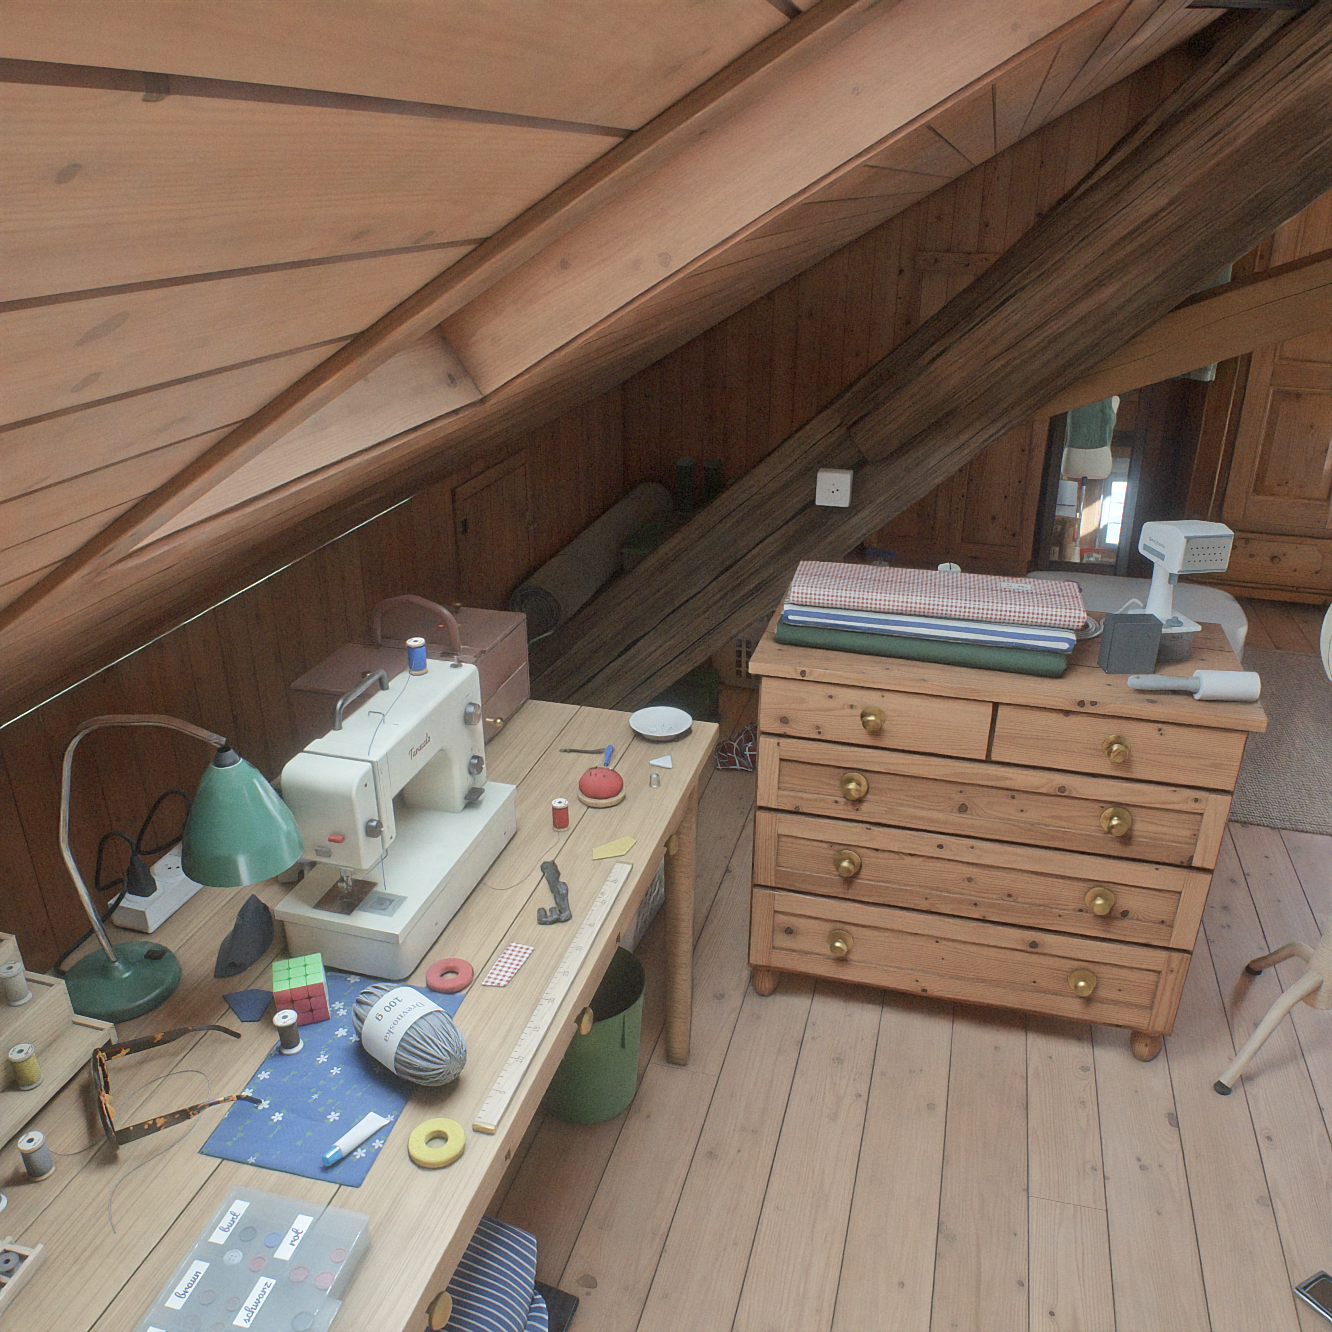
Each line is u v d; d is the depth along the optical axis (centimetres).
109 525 71.4
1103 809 199.1
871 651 205.4
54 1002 119.0
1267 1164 197.1
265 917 138.4
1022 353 192.2
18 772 209.2
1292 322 210.6
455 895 143.5
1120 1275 176.9
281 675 292.9
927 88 120.3
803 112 124.6
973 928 215.5
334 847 126.5
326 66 27.1
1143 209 159.9
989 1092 214.8
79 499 58.0
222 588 213.4
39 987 120.3
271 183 32.4
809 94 123.7
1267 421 424.2
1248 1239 182.5
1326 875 281.7
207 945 138.6
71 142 23.1
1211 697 187.9
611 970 216.9
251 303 43.1
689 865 200.8
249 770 115.7
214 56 23.3
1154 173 155.6
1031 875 208.4
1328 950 212.2
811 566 214.3
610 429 537.7
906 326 500.2
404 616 196.6
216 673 266.0
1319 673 398.1
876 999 239.9
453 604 197.1
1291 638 430.5
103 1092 111.1
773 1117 209.3
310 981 124.1
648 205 133.4
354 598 324.9
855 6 48.6
